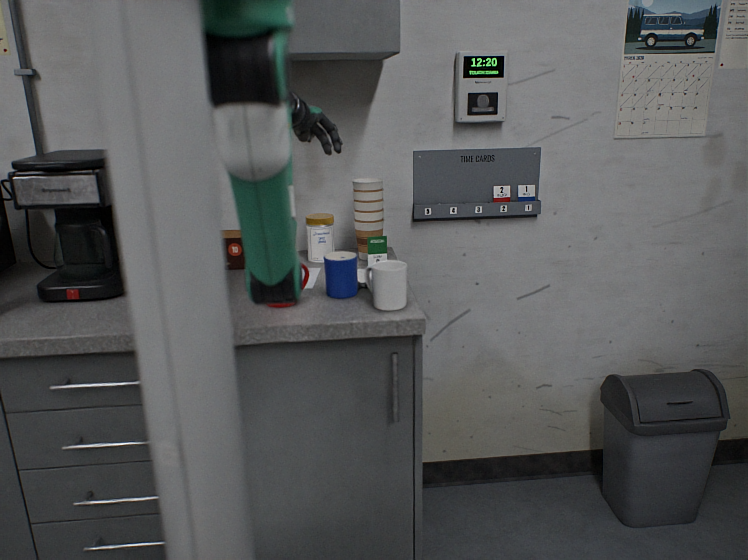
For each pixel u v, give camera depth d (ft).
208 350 2.412
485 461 7.118
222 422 2.533
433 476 7.104
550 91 5.929
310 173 5.929
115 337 4.030
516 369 6.807
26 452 4.353
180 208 2.212
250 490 4.635
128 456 4.445
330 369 4.402
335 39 4.536
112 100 2.087
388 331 4.217
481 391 6.845
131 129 2.099
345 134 5.853
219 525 2.634
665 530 6.371
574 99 5.976
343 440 4.588
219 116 2.854
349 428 4.563
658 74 5.978
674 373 6.359
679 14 5.827
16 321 4.279
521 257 6.414
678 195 6.386
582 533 6.350
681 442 6.061
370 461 4.667
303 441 4.556
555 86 5.920
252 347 4.290
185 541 2.623
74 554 4.646
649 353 6.920
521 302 6.569
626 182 6.285
